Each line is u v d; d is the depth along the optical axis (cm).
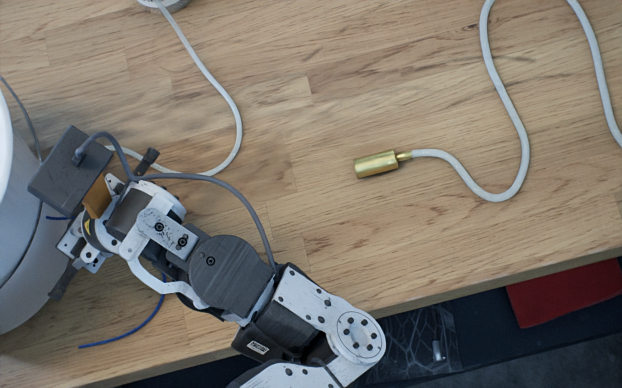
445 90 151.2
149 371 148.1
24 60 161.2
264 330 126.7
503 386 230.0
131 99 157.3
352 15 155.9
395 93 152.0
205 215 151.2
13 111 159.3
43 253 144.0
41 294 148.5
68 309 150.4
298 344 127.3
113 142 124.8
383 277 145.6
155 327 148.1
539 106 148.7
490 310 216.1
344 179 149.8
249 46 156.9
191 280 124.0
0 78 138.4
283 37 156.5
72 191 122.8
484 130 148.9
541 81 149.6
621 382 227.0
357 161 148.1
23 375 148.9
